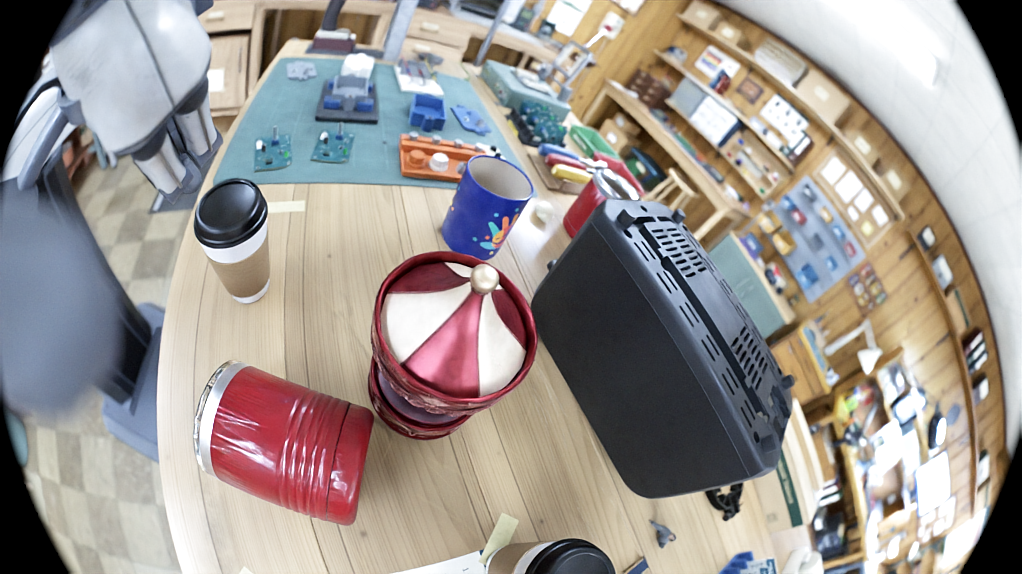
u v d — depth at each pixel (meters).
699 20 2.035
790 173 1.877
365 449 0.160
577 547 0.150
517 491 0.257
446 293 0.172
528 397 0.320
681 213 0.320
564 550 0.147
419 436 0.243
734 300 0.290
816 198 1.709
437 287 0.179
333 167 0.379
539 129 0.642
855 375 1.461
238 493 0.151
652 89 2.660
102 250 0.617
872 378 1.234
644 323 0.242
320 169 0.366
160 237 0.865
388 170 0.421
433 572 0.186
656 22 2.307
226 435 0.120
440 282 0.184
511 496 0.252
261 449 0.127
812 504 0.294
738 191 2.324
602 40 2.419
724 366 0.211
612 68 2.732
